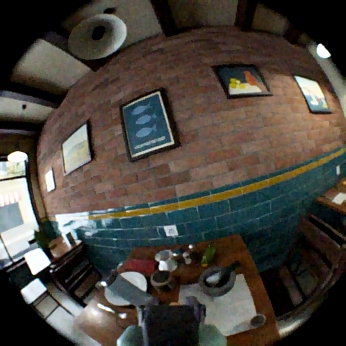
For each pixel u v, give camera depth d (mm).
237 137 637
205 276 372
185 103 669
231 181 673
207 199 710
